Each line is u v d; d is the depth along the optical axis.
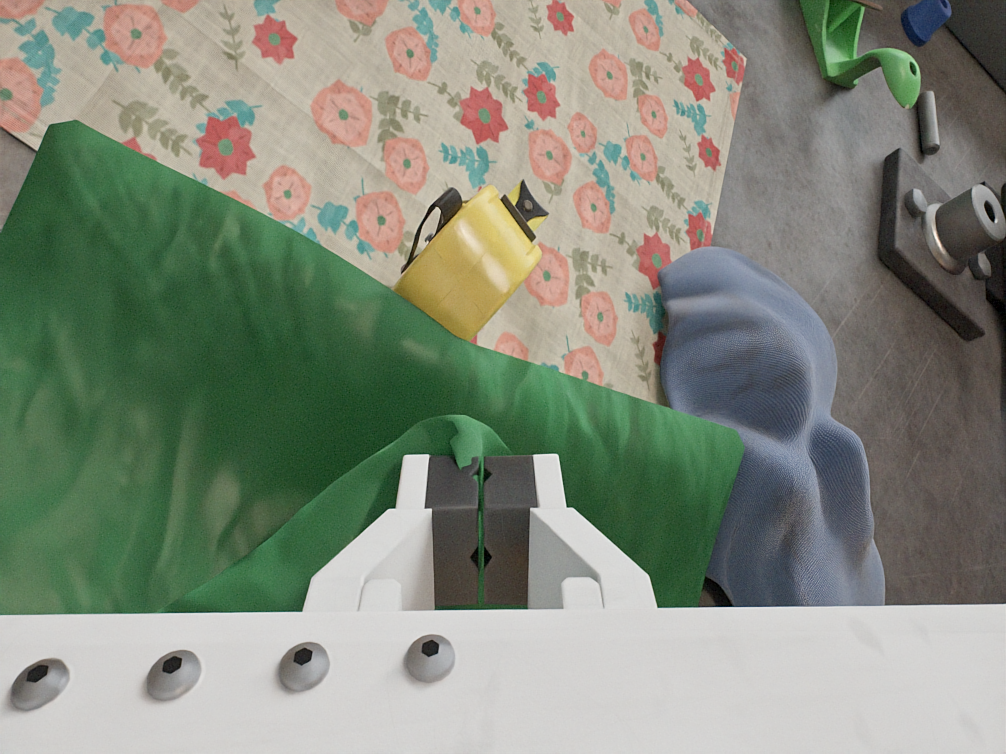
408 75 0.295
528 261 0.232
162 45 0.248
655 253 0.334
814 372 0.314
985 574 0.387
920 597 0.357
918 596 0.356
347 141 0.272
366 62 0.286
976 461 0.413
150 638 0.091
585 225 0.318
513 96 0.319
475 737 0.081
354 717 0.082
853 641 0.092
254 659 0.088
